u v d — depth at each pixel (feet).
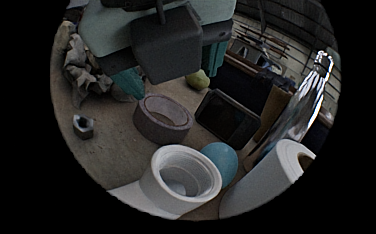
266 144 0.666
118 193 0.204
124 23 0.211
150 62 0.215
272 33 30.782
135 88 0.466
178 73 0.271
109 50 0.244
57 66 0.627
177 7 0.223
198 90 1.794
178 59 0.234
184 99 1.344
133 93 0.482
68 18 8.676
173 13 0.214
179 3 0.220
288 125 0.599
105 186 0.285
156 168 0.242
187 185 0.335
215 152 0.534
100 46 0.225
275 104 1.030
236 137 0.916
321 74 0.546
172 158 0.330
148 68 0.226
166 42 0.193
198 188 0.294
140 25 0.202
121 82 0.402
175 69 0.256
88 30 0.186
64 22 0.601
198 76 1.649
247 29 33.062
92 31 0.191
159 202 0.207
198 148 0.779
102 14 0.185
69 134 0.364
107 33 0.210
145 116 0.647
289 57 27.969
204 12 0.254
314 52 23.844
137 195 0.222
